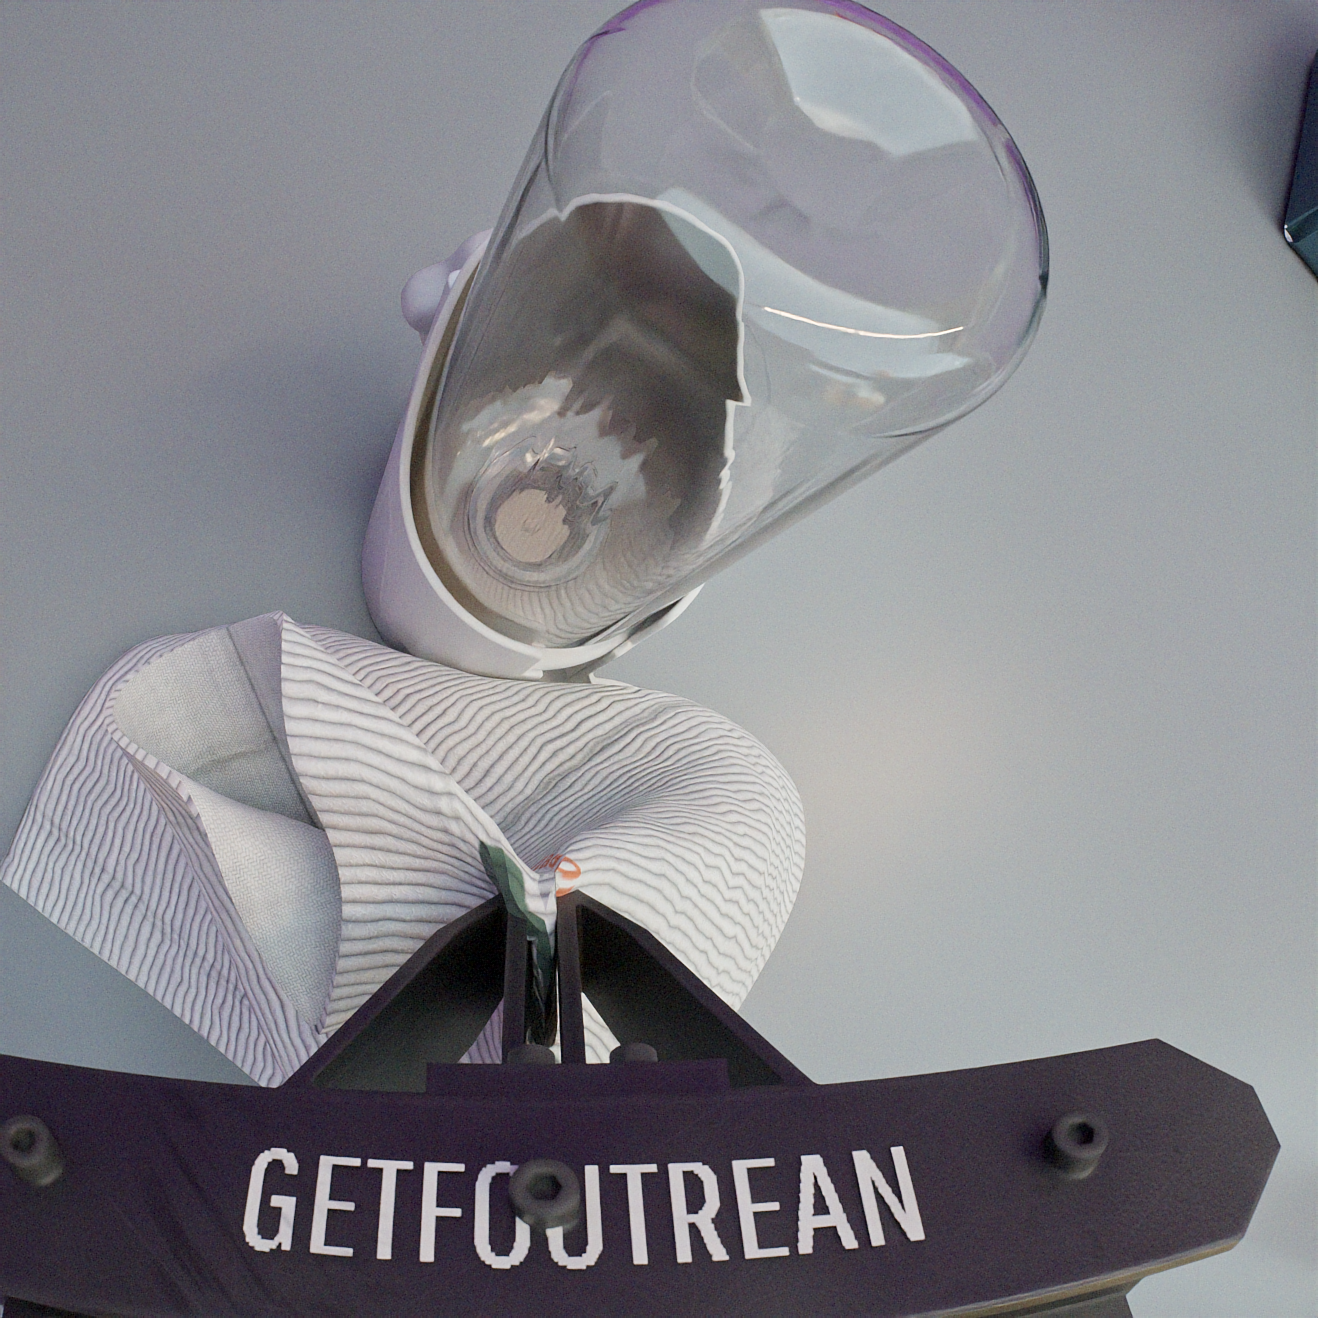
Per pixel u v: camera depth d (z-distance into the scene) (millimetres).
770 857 219
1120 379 400
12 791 240
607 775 226
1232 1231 60
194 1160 63
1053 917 341
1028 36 434
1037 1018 332
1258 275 459
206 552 270
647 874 158
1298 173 484
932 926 324
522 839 213
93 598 257
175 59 289
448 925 127
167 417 272
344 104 307
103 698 240
